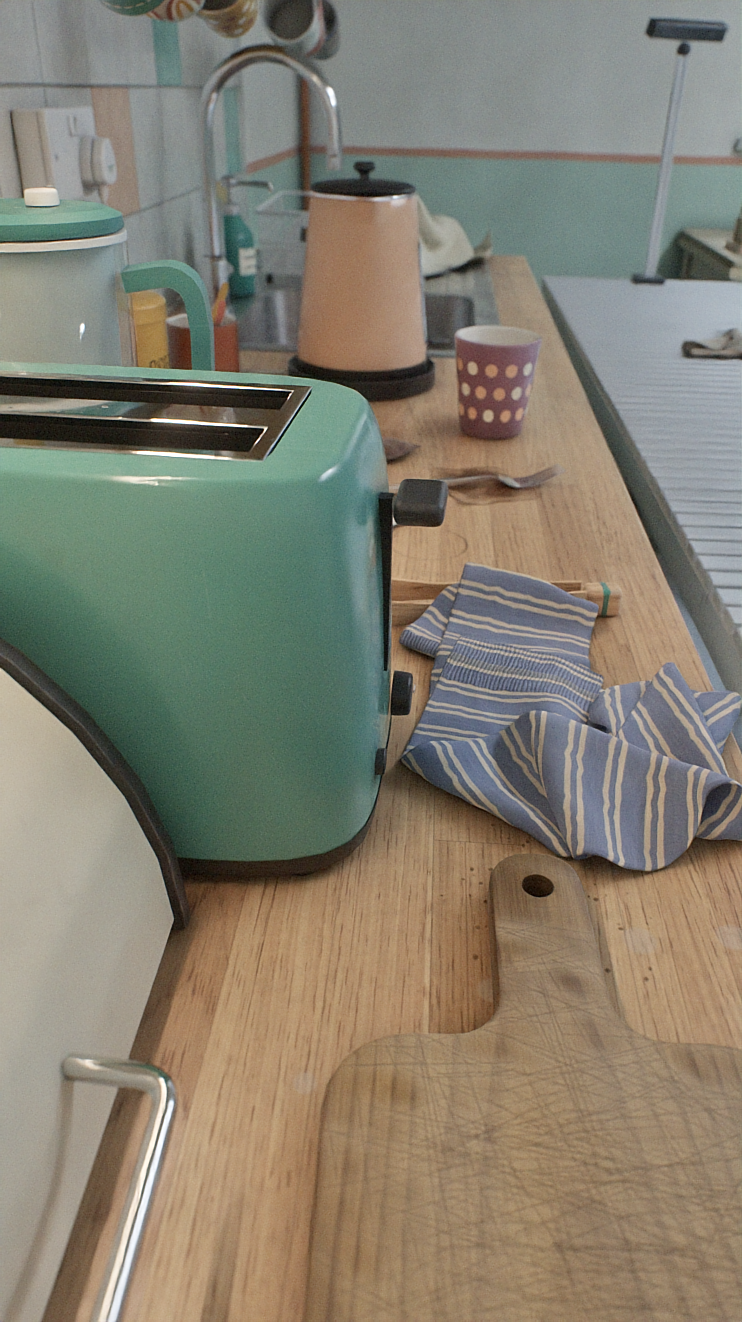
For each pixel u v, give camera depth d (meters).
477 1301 0.266
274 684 0.371
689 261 2.802
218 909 0.415
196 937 0.401
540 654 0.587
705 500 0.942
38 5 0.967
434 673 0.574
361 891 0.426
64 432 0.397
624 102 2.674
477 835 0.459
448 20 2.599
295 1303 0.280
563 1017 0.348
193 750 0.387
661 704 0.519
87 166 1.007
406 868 0.439
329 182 1.025
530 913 0.392
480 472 0.892
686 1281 0.271
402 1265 0.273
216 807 0.402
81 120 1.004
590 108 2.687
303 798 0.403
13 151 0.929
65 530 0.344
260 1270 0.288
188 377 0.450
